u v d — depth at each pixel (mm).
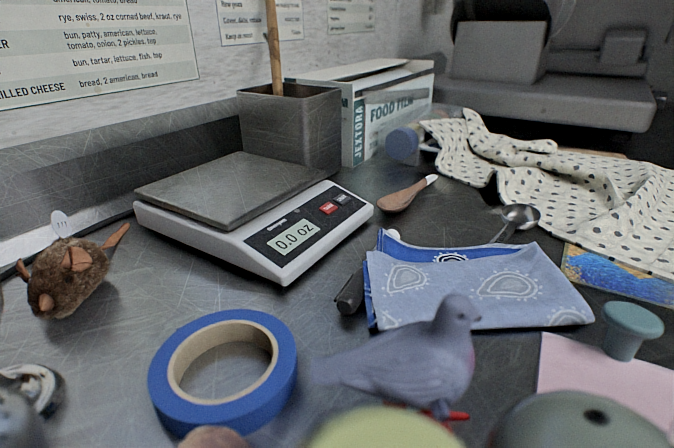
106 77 479
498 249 384
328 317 315
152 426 233
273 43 603
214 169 478
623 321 254
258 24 660
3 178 378
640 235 411
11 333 303
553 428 166
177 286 353
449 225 450
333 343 291
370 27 964
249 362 275
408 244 399
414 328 224
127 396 252
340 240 408
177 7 532
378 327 295
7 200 385
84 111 469
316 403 246
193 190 421
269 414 232
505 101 795
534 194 512
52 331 304
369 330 302
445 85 854
